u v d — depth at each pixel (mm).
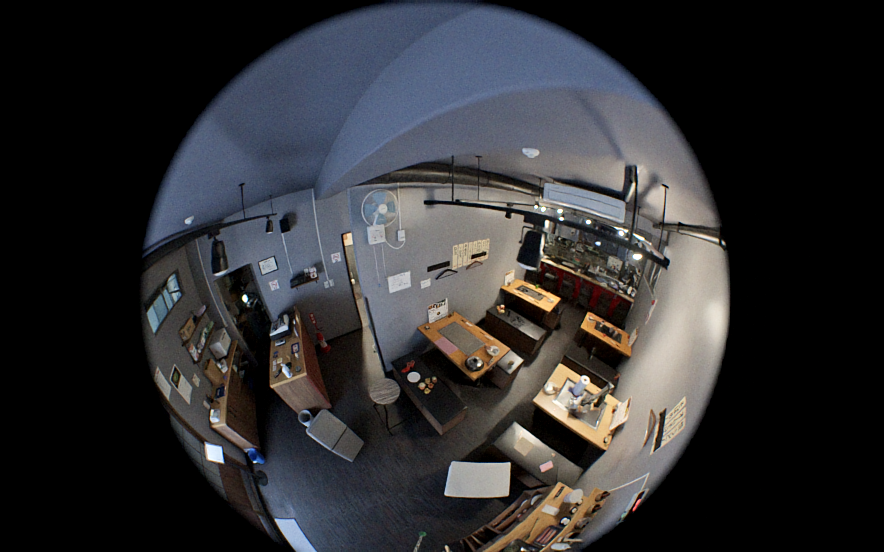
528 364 2873
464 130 216
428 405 1939
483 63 77
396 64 148
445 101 139
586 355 2338
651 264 2240
